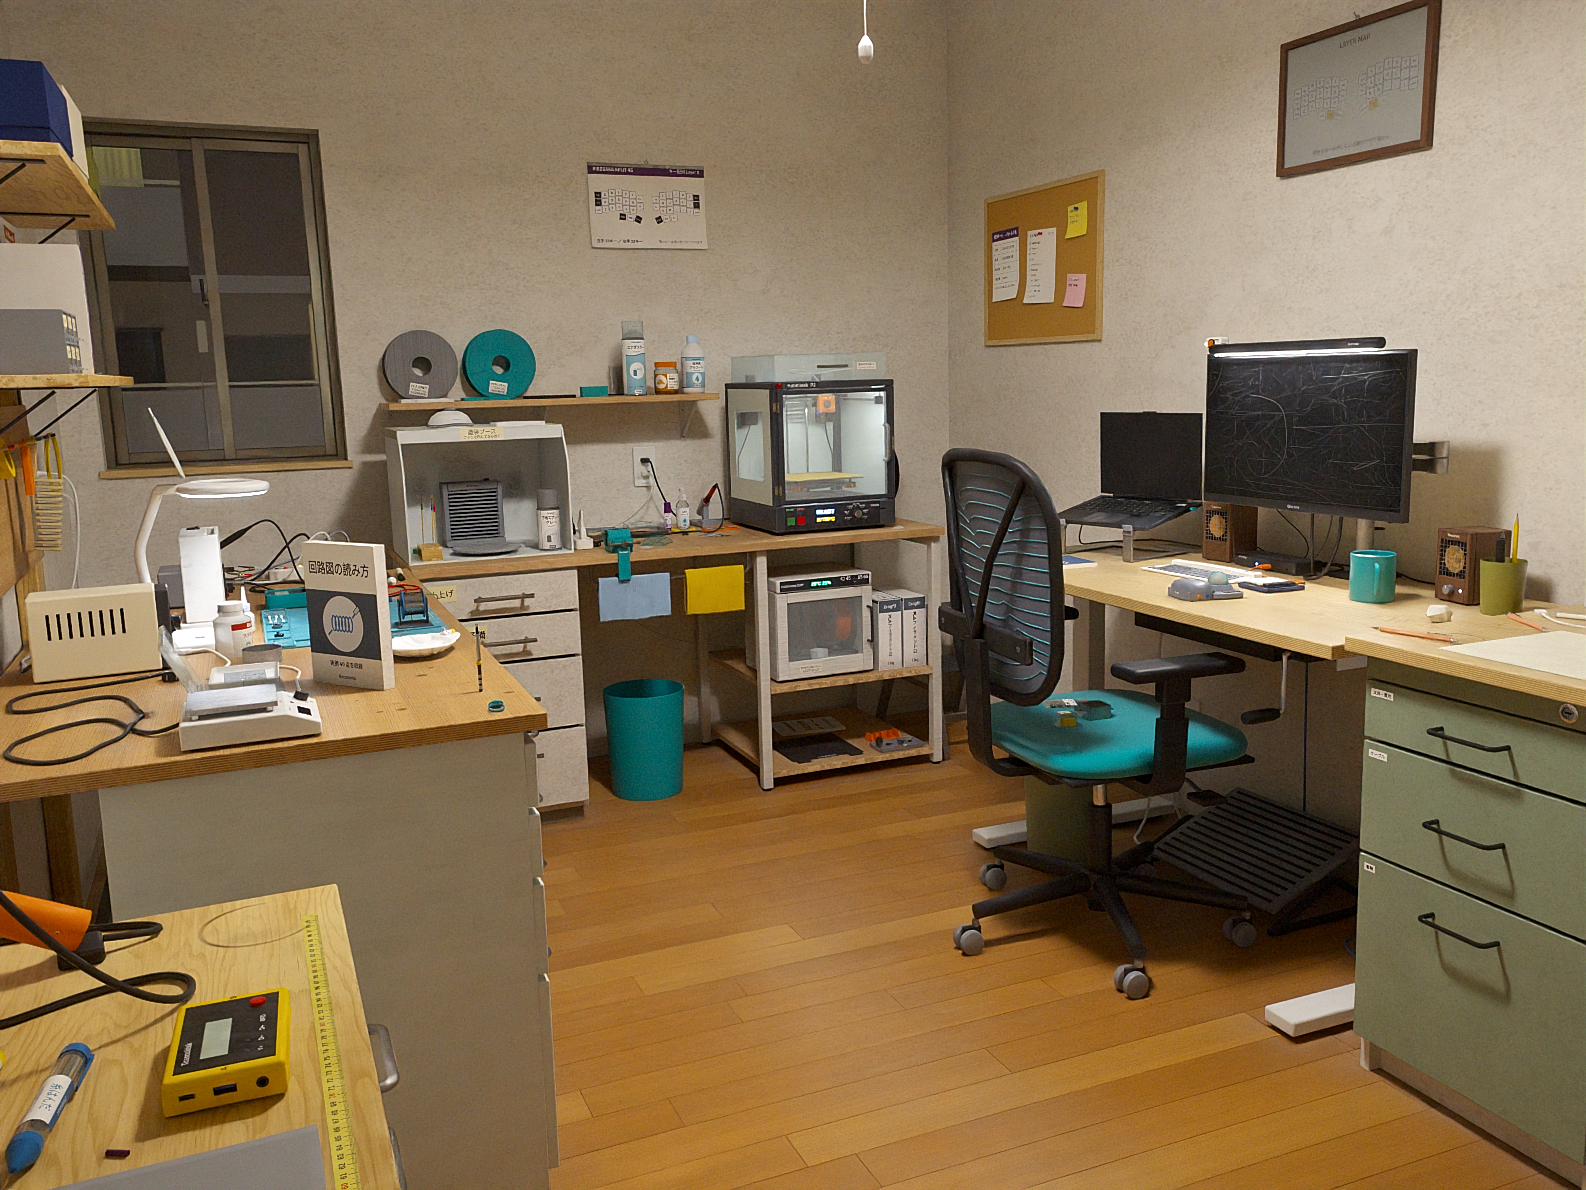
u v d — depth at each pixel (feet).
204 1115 2.647
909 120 13.807
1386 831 6.836
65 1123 2.641
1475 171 8.255
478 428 10.997
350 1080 2.755
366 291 11.935
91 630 6.595
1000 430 13.535
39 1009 3.087
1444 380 8.580
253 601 8.817
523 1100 5.966
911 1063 7.361
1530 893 6.104
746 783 12.397
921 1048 7.518
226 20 11.215
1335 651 6.904
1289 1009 7.610
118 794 5.127
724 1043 7.633
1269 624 7.468
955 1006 7.995
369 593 6.119
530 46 12.204
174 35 11.082
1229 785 10.808
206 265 11.647
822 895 9.718
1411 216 8.709
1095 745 8.155
